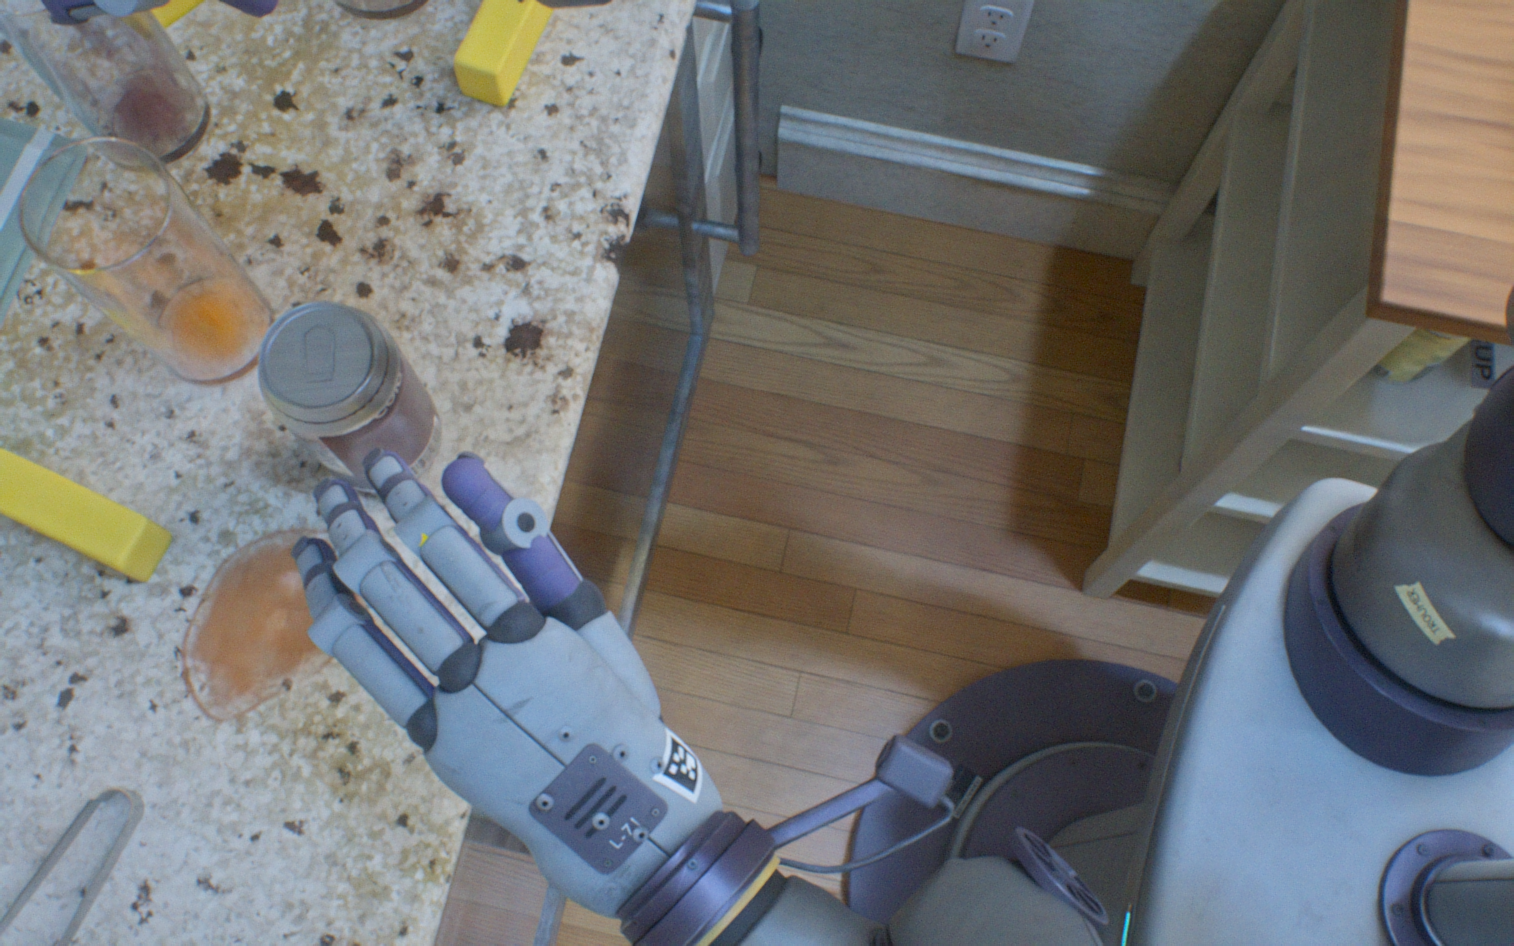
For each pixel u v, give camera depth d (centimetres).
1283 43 128.1
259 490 73.0
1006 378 174.1
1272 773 79.3
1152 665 163.2
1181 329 162.1
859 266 178.6
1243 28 135.3
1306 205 112.2
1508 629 69.4
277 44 81.3
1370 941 76.6
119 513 69.0
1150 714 156.9
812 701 161.7
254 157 79.0
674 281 145.9
